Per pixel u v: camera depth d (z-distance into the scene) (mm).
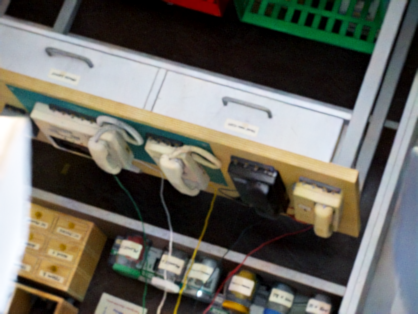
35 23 2660
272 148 1984
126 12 2901
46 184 2768
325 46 2775
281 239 2621
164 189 2712
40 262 2548
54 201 2491
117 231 2551
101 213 2463
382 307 2539
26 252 2559
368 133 2353
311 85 2745
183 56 2830
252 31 2823
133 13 2897
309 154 2000
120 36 2879
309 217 2159
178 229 2671
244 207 2663
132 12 2898
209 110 2062
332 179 1968
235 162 2046
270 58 2788
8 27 2194
